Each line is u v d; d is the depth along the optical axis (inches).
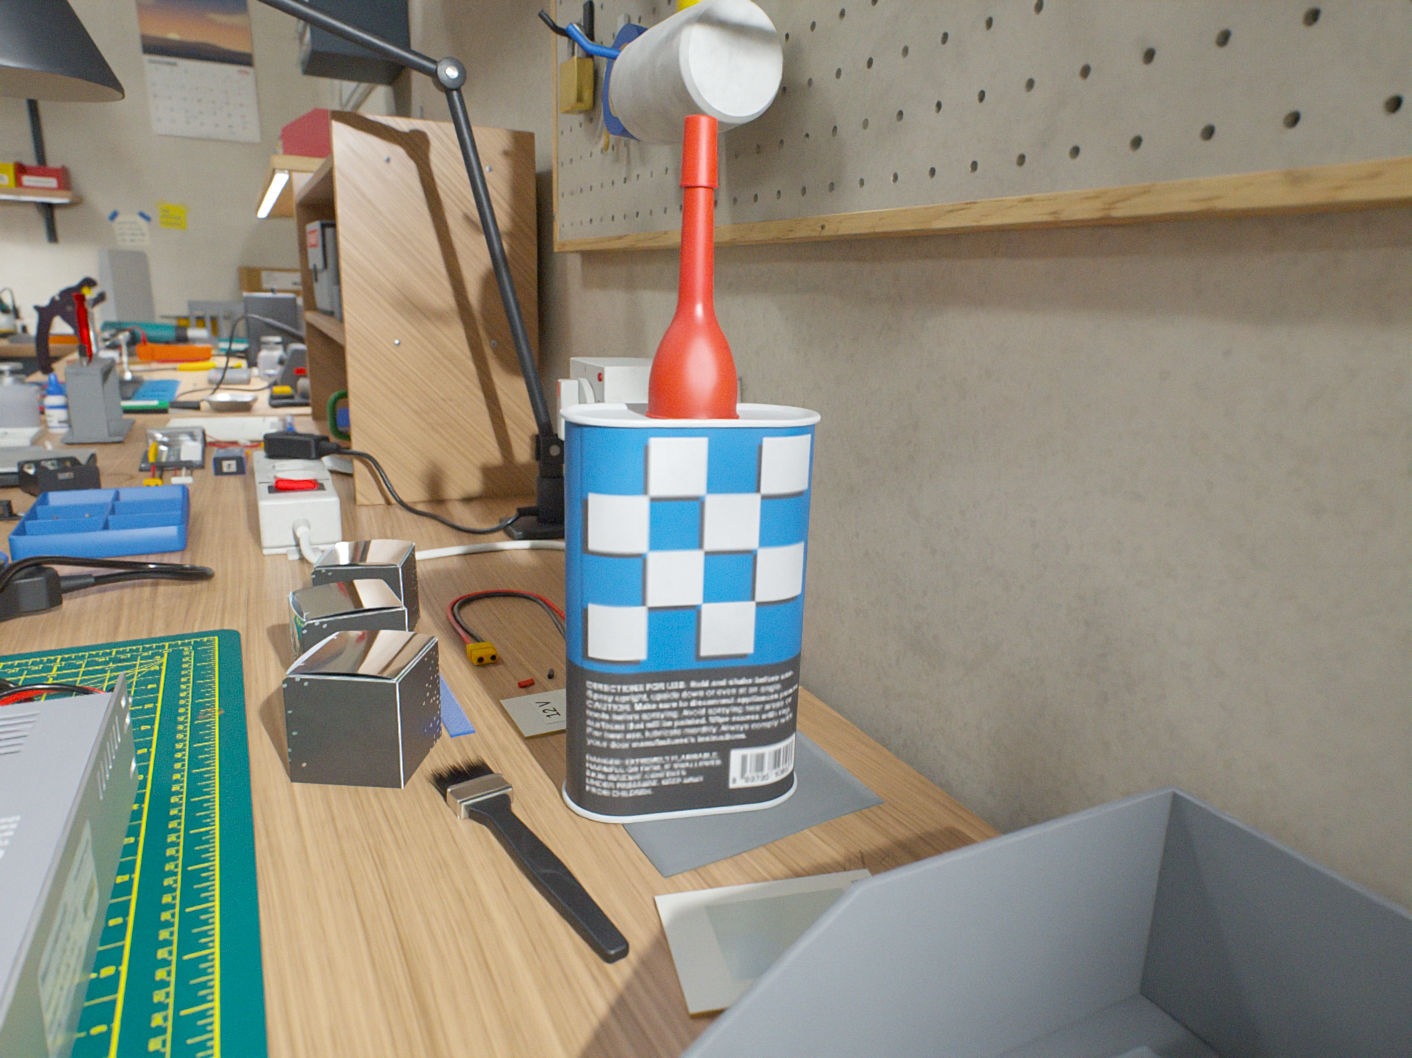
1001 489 15.60
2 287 111.07
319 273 49.35
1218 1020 10.60
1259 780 11.95
